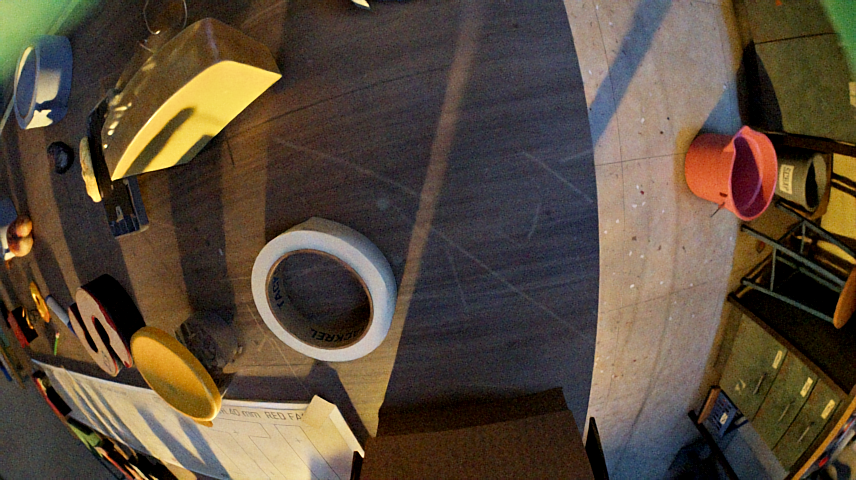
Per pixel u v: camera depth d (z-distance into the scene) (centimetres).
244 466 34.0
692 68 75.2
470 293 21.4
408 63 16.5
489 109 17.2
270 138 18.5
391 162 18.7
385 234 20.4
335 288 22.1
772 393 70.1
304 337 21.5
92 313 21.6
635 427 136.7
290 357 25.0
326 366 24.9
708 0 63.4
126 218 19.0
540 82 16.3
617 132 87.4
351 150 18.6
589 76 82.2
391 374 24.6
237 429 30.0
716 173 71.3
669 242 98.6
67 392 41.6
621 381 123.5
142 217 18.5
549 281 20.7
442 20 15.5
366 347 20.8
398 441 21.6
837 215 61.3
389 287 19.5
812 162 59.5
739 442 124.6
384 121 17.8
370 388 25.4
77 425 49.3
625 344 115.7
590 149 17.5
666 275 103.4
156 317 25.4
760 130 77.6
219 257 22.0
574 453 16.8
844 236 57.8
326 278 21.8
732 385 98.4
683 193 91.7
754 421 77.8
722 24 65.8
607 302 109.1
